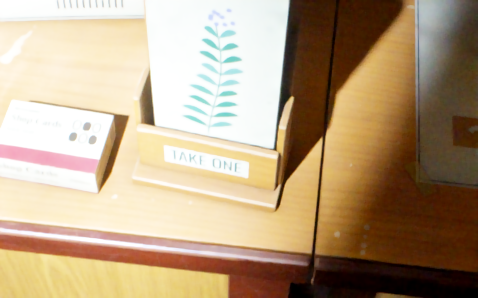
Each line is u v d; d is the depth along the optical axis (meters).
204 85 0.650
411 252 0.740
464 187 0.775
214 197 0.729
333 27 0.833
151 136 0.688
